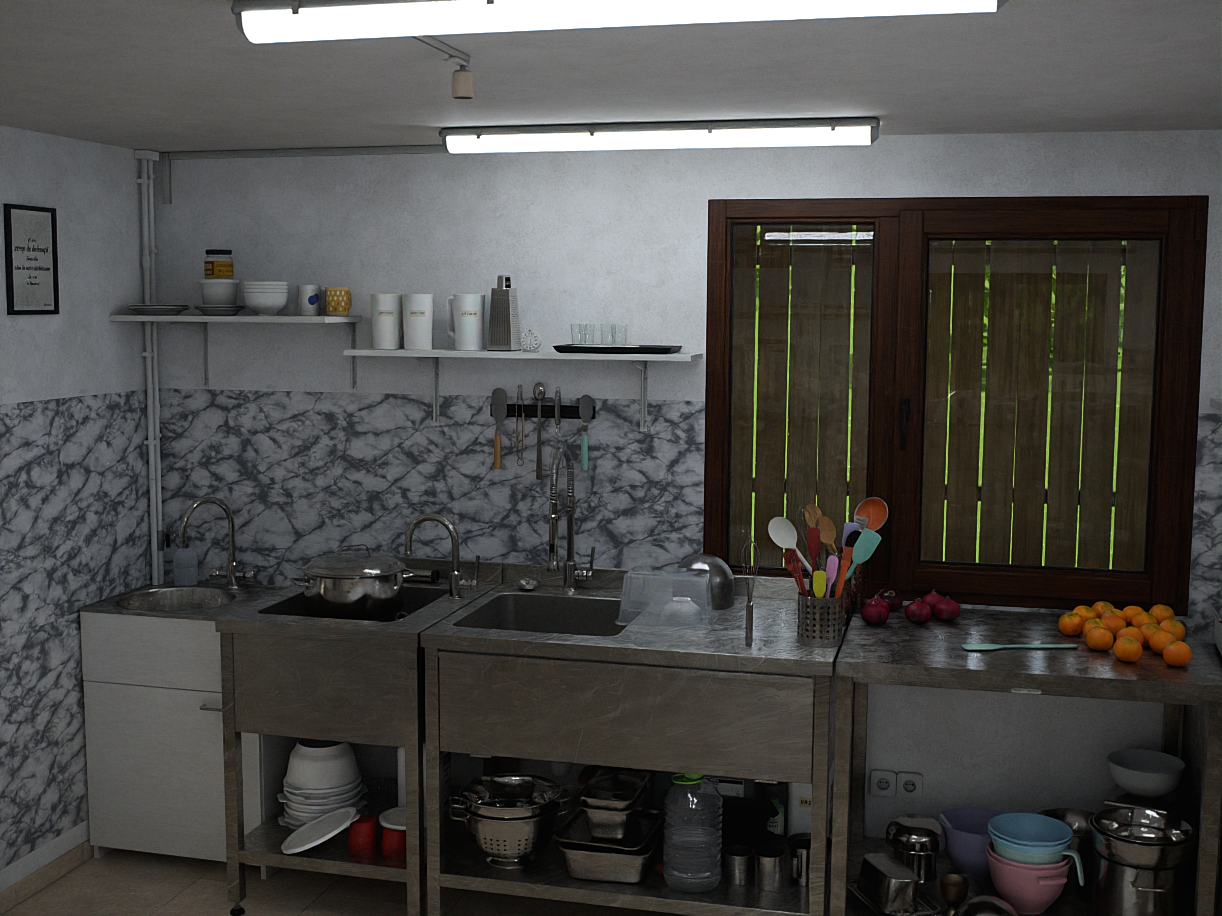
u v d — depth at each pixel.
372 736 3.913
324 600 4.090
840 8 2.057
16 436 4.073
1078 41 2.618
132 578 4.679
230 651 3.992
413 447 4.578
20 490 4.099
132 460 4.658
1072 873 3.960
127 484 4.634
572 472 4.370
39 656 4.208
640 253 4.327
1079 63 2.855
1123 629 3.668
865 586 4.131
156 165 4.705
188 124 3.947
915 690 4.257
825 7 2.059
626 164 4.309
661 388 4.355
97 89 3.291
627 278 4.345
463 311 4.343
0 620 4.028
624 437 4.399
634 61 2.888
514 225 4.417
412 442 4.577
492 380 4.489
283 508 4.718
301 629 3.915
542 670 3.765
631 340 4.362
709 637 3.799
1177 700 3.379
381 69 3.003
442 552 4.591
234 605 4.446
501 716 3.809
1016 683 3.454
